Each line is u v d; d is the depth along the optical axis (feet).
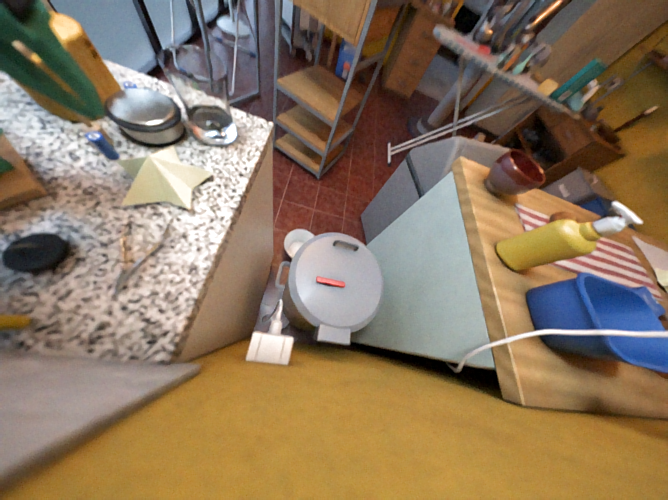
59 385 0.397
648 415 1.198
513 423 0.693
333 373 1.100
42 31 0.439
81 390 0.391
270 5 8.255
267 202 1.745
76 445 0.276
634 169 5.702
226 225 0.918
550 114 7.009
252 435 0.372
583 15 5.864
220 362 0.943
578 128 6.146
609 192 5.951
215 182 0.990
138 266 0.750
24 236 0.657
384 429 0.485
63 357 0.577
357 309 1.830
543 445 0.538
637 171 5.640
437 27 3.773
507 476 0.366
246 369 0.883
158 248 0.794
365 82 8.027
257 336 1.137
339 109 3.445
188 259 0.811
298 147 4.961
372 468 0.329
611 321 1.266
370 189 5.529
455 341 1.415
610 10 5.718
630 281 1.805
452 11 6.070
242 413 0.455
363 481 0.296
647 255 2.189
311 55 7.233
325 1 2.530
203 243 0.854
